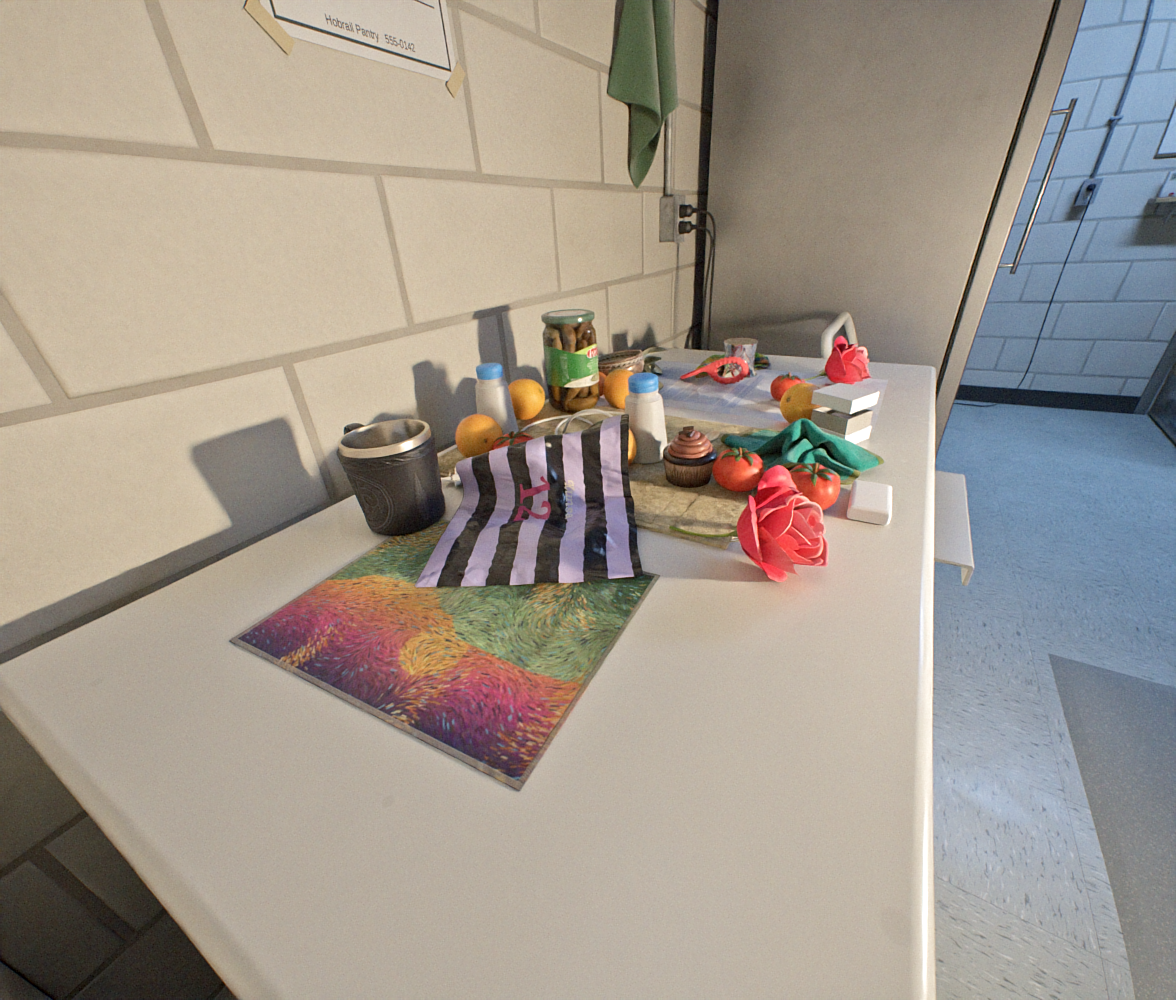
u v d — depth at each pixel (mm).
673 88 1060
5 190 413
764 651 368
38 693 372
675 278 1543
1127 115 2513
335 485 711
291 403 635
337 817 278
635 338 1401
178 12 479
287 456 645
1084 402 3055
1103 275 2789
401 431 565
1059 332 2974
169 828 280
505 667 367
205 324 540
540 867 251
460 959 222
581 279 1118
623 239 1235
